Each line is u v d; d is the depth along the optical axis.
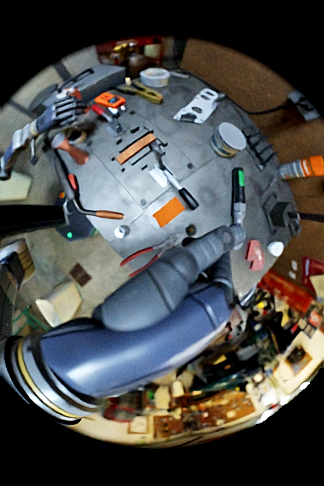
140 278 0.051
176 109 0.249
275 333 1.149
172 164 0.287
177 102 0.240
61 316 0.840
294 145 0.170
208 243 0.064
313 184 0.186
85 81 0.158
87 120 0.238
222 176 0.305
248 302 1.407
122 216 0.302
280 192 0.319
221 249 0.066
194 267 0.056
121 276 1.262
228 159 0.293
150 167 0.286
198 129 0.269
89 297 1.306
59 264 1.200
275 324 1.263
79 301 1.236
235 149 0.227
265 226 0.344
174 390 1.786
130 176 0.288
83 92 0.203
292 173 0.222
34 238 1.110
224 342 1.691
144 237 0.331
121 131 0.252
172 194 0.311
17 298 1.307
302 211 0.327
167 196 0.312
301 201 0.307
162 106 0.244
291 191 0.319
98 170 0.285
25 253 0.166
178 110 0.250
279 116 0.128
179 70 0.174
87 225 0.893
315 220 0.149
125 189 0.302
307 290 0.434
